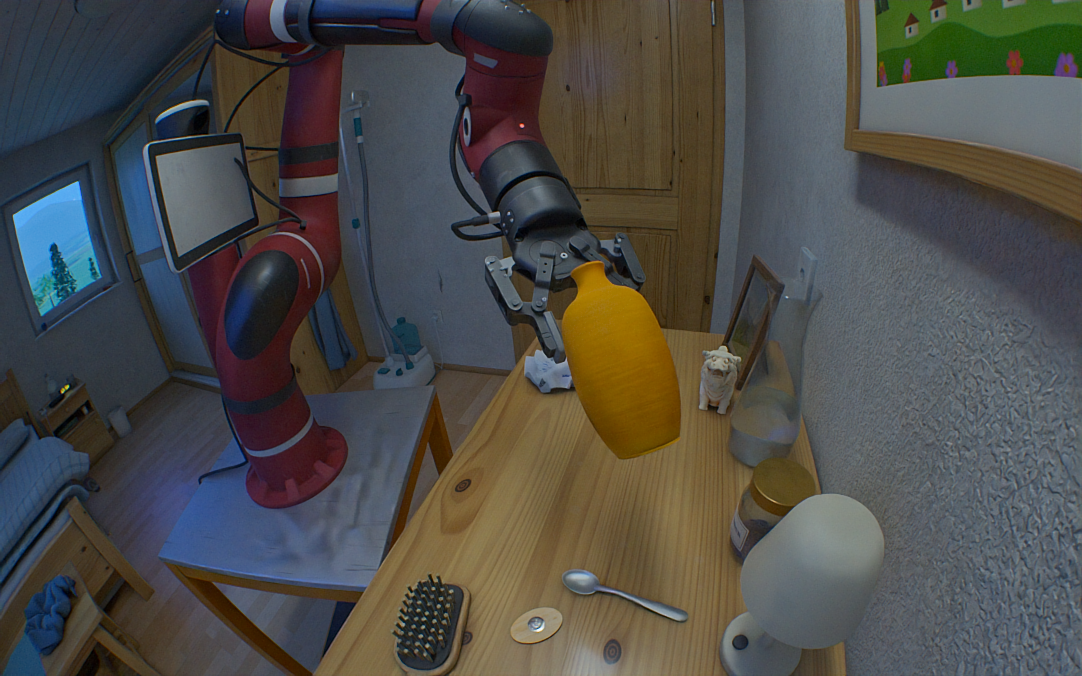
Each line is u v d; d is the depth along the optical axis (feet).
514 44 1.025
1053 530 0.368
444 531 1.563
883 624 0.895
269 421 1.771
